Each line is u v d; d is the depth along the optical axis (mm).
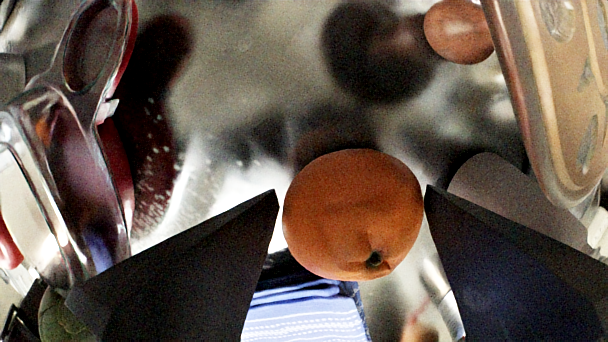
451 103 102
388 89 93
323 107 92
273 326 146
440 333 272
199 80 72
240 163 96
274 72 79
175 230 104
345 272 71
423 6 72
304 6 66
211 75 72
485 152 114
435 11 61
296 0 63
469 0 52
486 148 121
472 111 106
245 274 65
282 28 69
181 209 99
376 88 92
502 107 108
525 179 89
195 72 69
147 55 56
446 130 110
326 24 72
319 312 138
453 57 73
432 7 62
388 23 76
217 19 59
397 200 72
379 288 166
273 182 105
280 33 70
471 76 95
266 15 64
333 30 74
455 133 112
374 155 81
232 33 65
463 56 69
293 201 78
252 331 148
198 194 98
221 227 53
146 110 69
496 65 93
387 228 70
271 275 136
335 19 72
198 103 77
